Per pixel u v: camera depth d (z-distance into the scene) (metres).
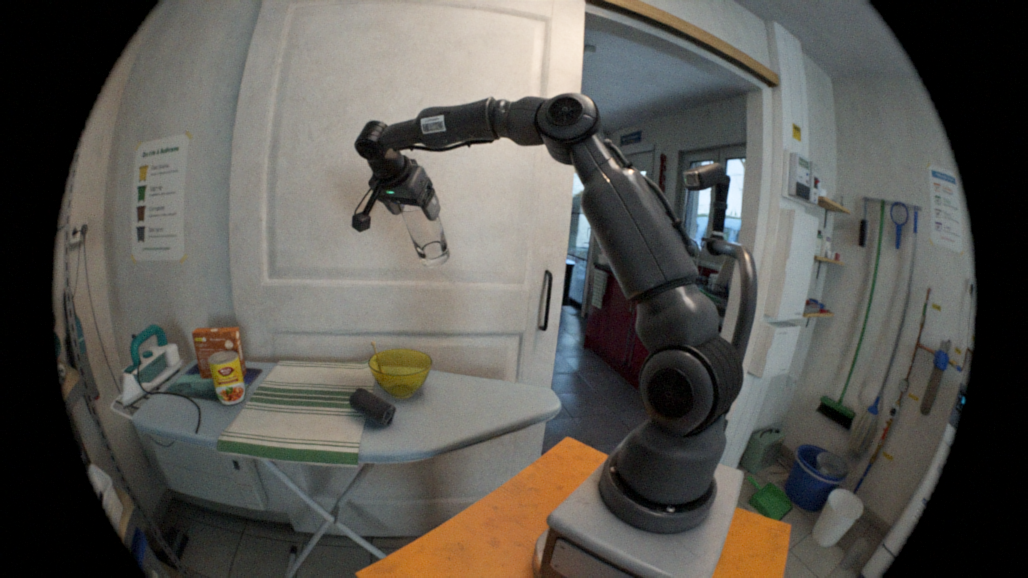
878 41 0.598
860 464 1.166
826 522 0.980
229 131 0.765
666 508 0.273
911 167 0.878
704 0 1.003
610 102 2.971
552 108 0.346
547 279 1.080
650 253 0.298
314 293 0.915
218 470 0.904
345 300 0.944
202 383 0.641
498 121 0.387
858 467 1.174
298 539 1.060
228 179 0.804
